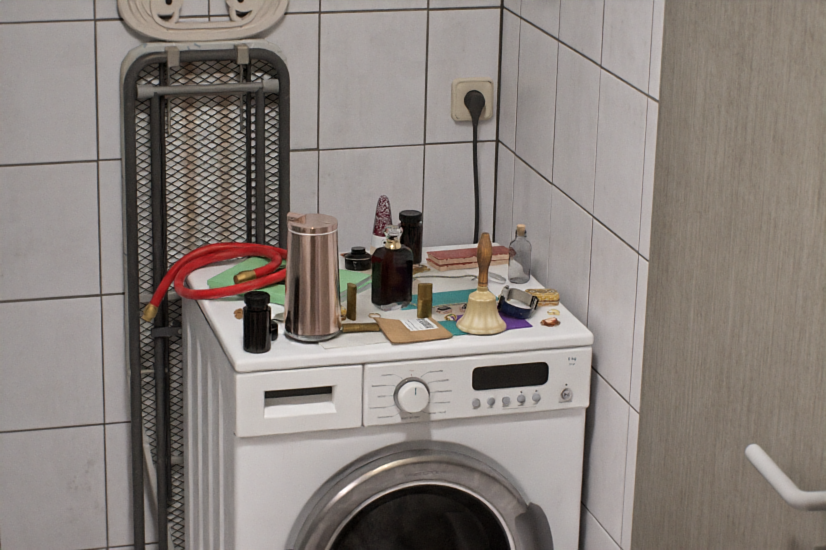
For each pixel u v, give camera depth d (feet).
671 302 9.986
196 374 11.867
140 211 12.242
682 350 9.857
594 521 11.543
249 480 10.902
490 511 11.215
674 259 9.917
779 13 8.493
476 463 11.085
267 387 10.731
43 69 11.884
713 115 9.309
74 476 12.702
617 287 10.980
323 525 10.937
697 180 9.553
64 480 12.692
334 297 10.846
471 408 11.091
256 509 10.965
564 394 11.202
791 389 8.535
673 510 10.081
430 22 12.434
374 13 12.322
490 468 11.141
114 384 12.589
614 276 11.013
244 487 10.907
